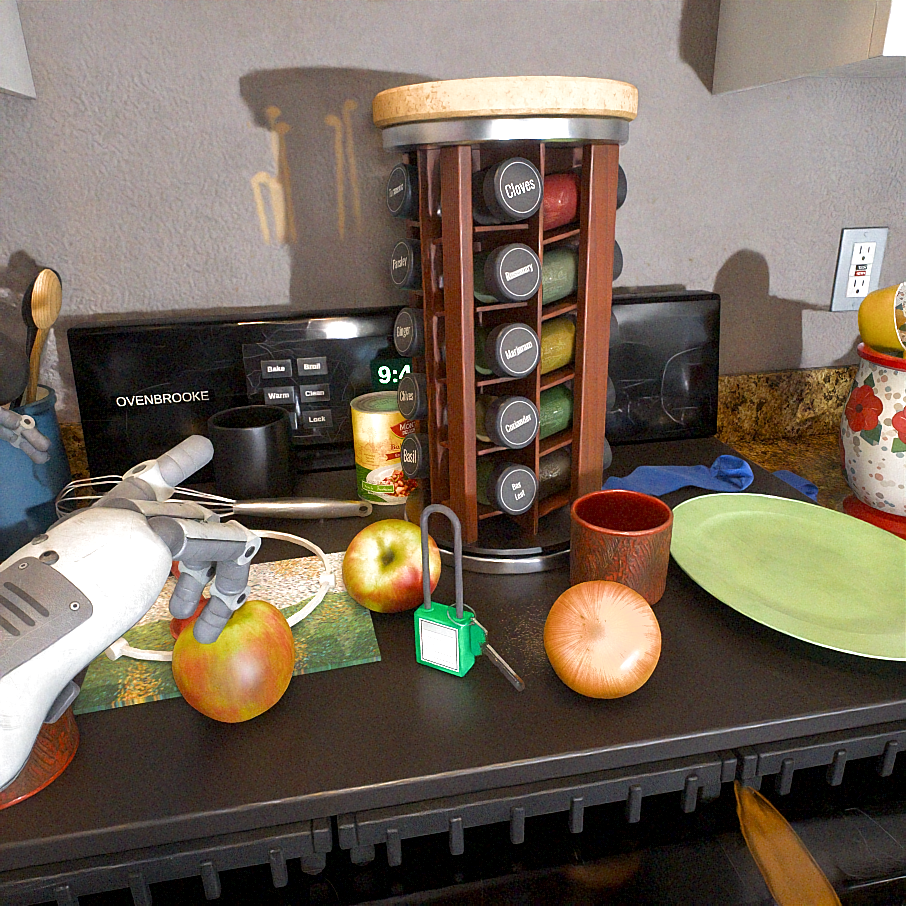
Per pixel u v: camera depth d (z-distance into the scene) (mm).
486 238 573
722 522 654
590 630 429
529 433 567
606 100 484
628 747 418
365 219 845
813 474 909
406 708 450
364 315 804
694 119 875
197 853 378
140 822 374
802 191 933
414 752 415
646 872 392
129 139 772
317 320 795
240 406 798
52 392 759
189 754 418
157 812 379
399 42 788
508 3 794
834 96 897
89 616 240
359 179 829
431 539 542
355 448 737
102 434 778
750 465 815
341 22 771
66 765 408
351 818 394
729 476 755
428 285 587
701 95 867
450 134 487
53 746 398
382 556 528
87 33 733
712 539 627
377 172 830
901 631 488
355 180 828
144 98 762
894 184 953
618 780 416
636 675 425
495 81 459
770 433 1029
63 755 406
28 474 728
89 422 773
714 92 863
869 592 548
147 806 383
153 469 326
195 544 292
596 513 587
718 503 682
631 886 385
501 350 532
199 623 358
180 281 831
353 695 463
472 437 572
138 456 790
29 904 369
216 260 830
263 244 834
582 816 417
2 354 664
